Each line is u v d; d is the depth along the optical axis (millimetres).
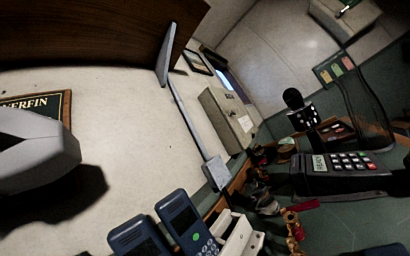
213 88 396
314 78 619
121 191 142
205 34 964
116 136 181
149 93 286
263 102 1004
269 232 122
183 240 83
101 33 154
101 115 175
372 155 68
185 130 309
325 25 405
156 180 192
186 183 230
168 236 143
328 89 556
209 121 407
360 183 63
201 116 390
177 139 276
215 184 247
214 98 370
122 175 156
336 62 449
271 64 851
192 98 409
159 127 258
